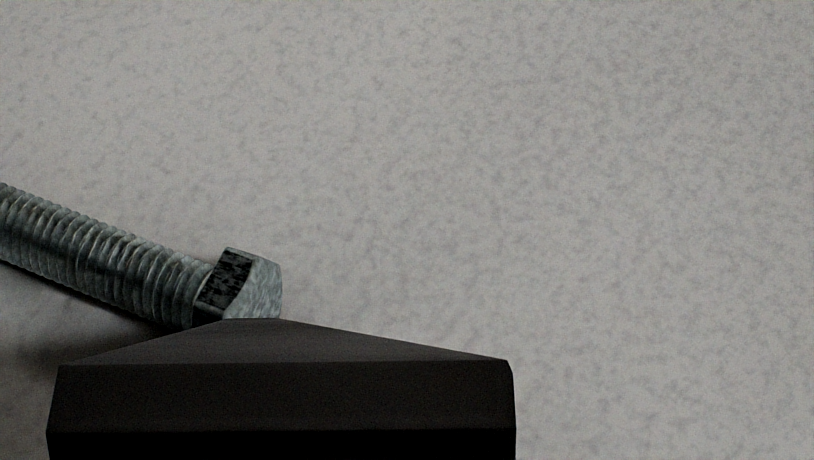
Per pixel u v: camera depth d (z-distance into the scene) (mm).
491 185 219
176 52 232
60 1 237
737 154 219
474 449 99
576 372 206
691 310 209
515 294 211
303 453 99
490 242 215
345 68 229
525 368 206
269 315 206
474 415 99
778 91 223
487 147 222
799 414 202
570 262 213
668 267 212
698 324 208
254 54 231
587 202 217
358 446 99
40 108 229
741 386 204
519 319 210
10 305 214
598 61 227
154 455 99
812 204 215
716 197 216
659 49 228
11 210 210
